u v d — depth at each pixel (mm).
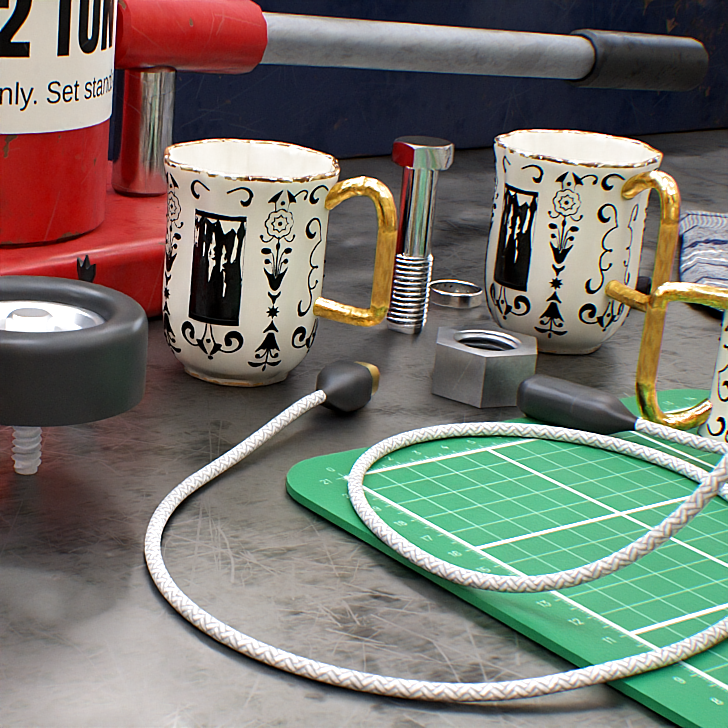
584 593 418
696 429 532
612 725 366
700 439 500
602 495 477
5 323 472
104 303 471
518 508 465
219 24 652
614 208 581
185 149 560
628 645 394
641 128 997
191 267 538
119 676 372
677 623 406
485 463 494
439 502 465
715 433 515
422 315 615
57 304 479
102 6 576
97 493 464
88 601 404
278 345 541
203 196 527
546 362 594
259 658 380
